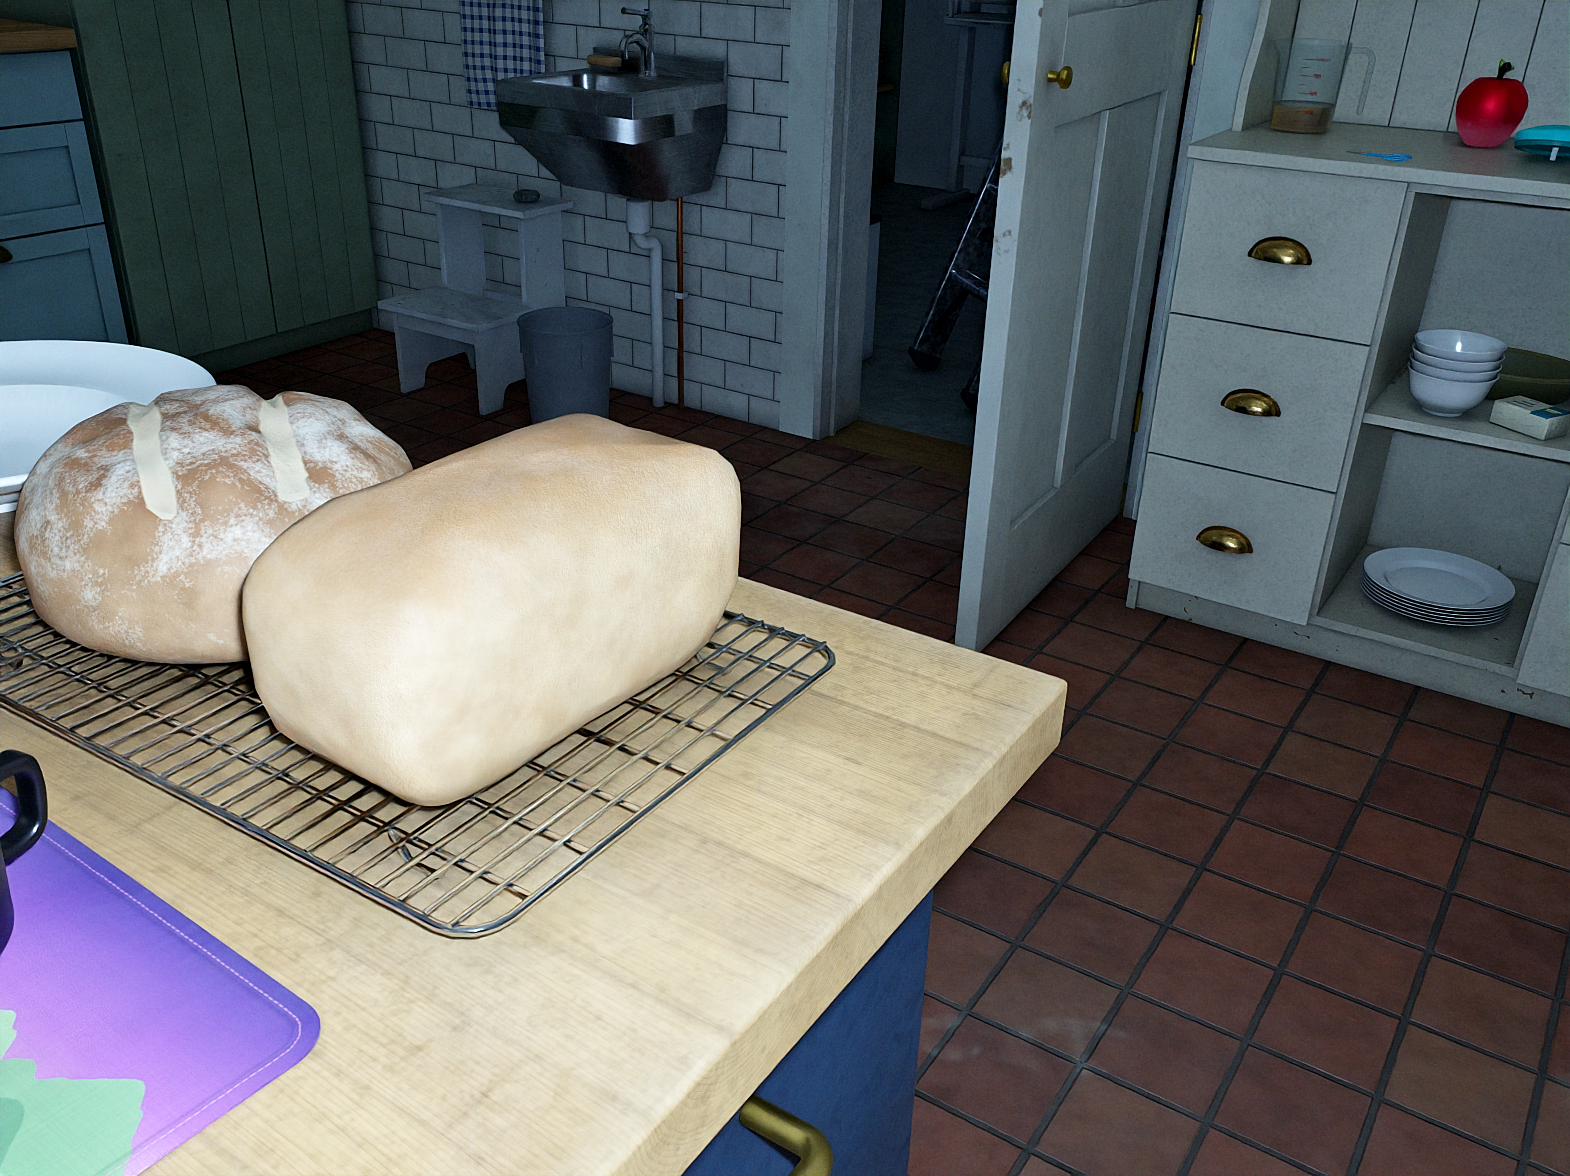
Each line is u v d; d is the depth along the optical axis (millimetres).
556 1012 481
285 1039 466
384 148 3999
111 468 626
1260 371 2414
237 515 619
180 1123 435
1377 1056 1698
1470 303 2572
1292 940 1880
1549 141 2186
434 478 557
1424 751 2307
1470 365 2285
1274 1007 1766
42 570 630
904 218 5956
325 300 4044
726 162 3382
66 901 526
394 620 494
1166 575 2653
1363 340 2304
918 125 6513
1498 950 1876
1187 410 2511
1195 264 2408
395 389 3798
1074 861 2018
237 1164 423
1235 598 2593
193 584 612
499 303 3676
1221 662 2557
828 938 522
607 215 3643
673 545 599
